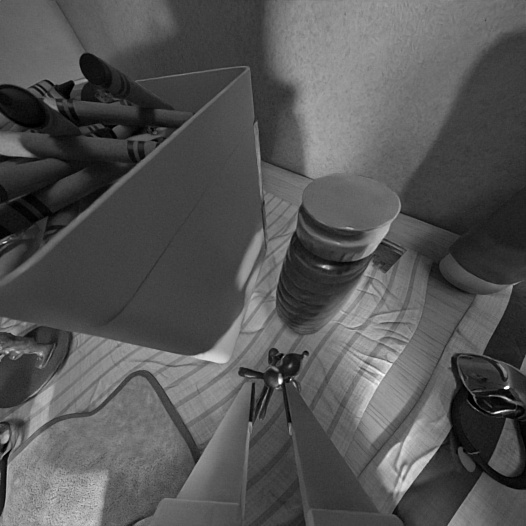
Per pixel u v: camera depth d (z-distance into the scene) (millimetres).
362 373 156
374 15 164
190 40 328
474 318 166
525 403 120
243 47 267
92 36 605
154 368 183
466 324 164
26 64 661
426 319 173
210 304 108
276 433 143
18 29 618
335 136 253
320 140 272
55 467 124
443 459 123
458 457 123
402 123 196
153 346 76
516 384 125
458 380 144
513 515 108
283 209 287
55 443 134
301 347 174
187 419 156
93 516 117
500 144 159
